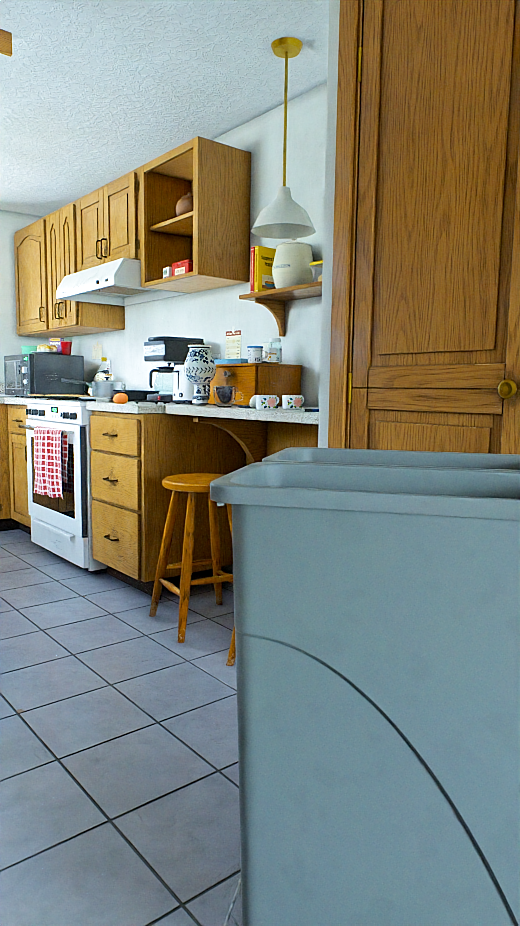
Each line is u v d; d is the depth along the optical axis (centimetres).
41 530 376.0
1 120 306.5
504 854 75.8
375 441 167.6
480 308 142.0
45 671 223.4
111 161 363.8
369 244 164.8
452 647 74.0
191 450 303.2
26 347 443.9
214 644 248.7
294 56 242.3
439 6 145.5
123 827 145.0
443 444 151.6
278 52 239.5
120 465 300.8
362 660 76.8
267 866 84.6
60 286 383.3
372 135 162.0
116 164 368.9
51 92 277.0
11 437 417.0
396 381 160.8
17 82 267.7
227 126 314.4
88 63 251.8
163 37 233.0
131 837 141.8
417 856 78.9
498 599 72.2
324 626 77.6
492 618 72.6
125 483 298.0
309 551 77.0
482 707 74.1
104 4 212.7
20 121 307.7
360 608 76.1
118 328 414.3
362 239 166.5
